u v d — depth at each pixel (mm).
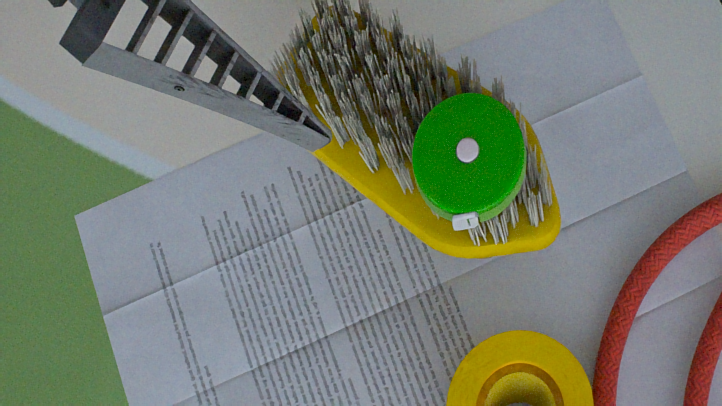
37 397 800
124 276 824
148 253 828
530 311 798
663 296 795
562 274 804
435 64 751
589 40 859
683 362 780
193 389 795
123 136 858
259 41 876
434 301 804
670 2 866
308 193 835
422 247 817
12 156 859
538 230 737
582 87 848
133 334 810
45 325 816
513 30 865
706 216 798
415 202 752
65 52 884
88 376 802
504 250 742
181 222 834
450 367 789
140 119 862
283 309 809
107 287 822
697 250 804
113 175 849
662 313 791
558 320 794
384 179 759
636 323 790
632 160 828
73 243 834
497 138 714
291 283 814
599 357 774
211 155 849
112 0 639
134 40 653
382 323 802
